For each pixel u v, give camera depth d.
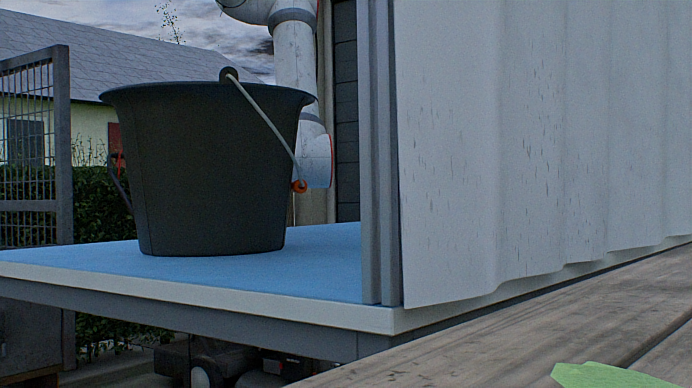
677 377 0.211
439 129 0.518
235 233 0.915
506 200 0.624
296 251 0.966
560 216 0.696
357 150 3.891
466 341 0.264
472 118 0.541
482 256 0.546
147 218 0.925
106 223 3.098
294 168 1.330
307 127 1.358
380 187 0.500
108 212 3.090
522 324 0.295
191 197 0.895
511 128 0.632
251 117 0.905
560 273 0.753
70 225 1.658
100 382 2.864
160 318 0.700
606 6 0.818
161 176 0.900
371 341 0.521
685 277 0.434
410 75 0.499
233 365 2.510
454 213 0.524
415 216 0.497
